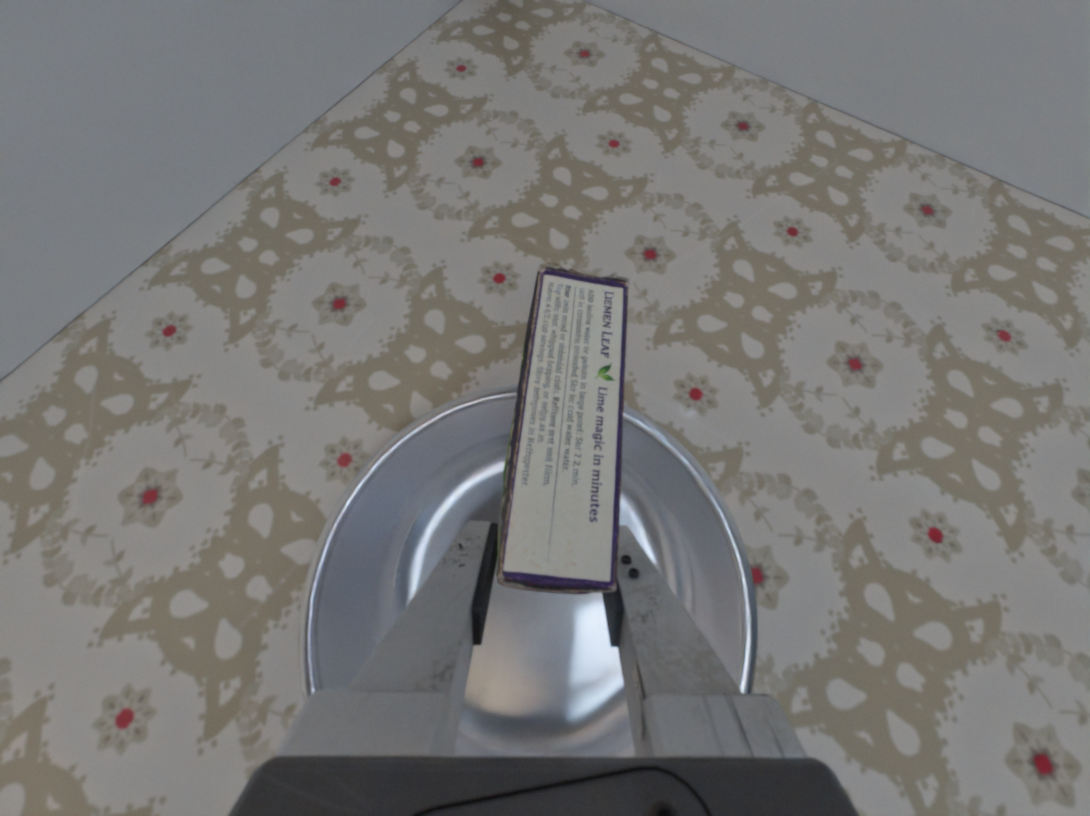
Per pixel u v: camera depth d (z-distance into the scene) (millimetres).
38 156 264
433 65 424
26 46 238
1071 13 291
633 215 365
